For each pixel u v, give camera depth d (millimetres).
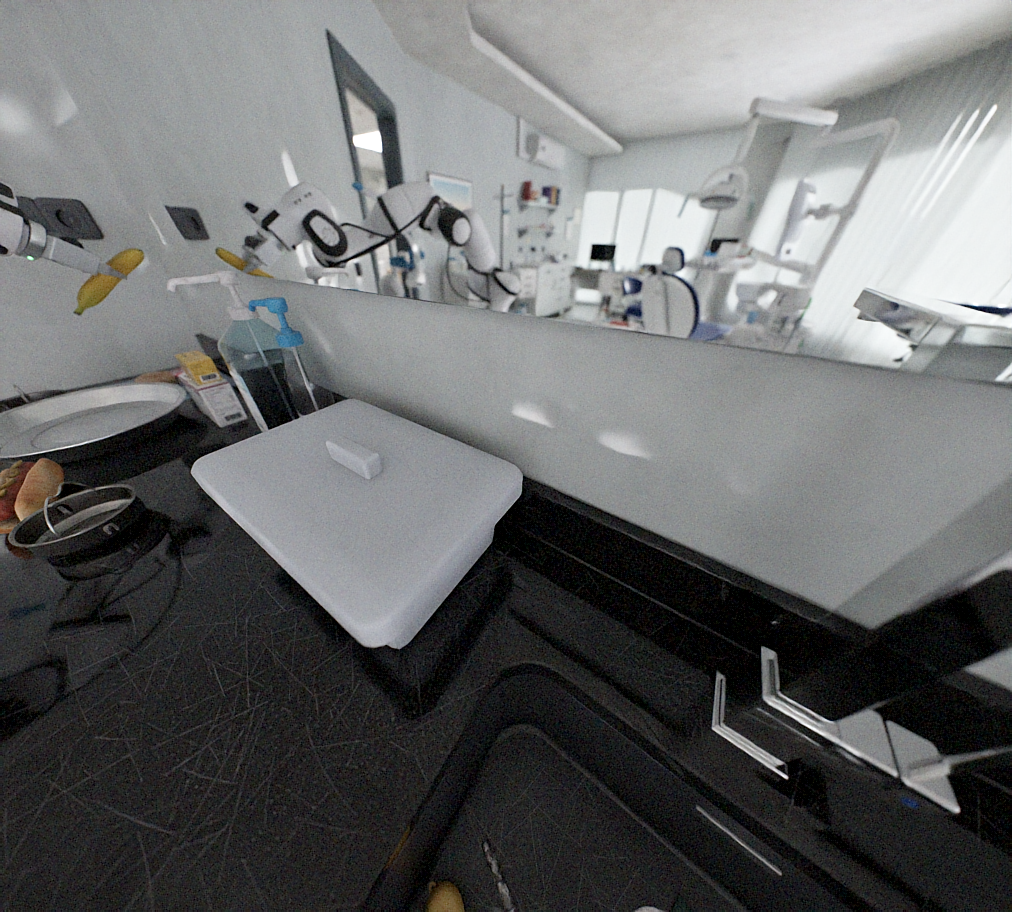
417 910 281
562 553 407
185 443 597
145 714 263
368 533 265
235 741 250
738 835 245
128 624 322
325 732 256
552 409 337
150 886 194
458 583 368
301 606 342
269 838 211
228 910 188
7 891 192
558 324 287
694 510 298
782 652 226
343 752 246
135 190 709
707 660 306
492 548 411
